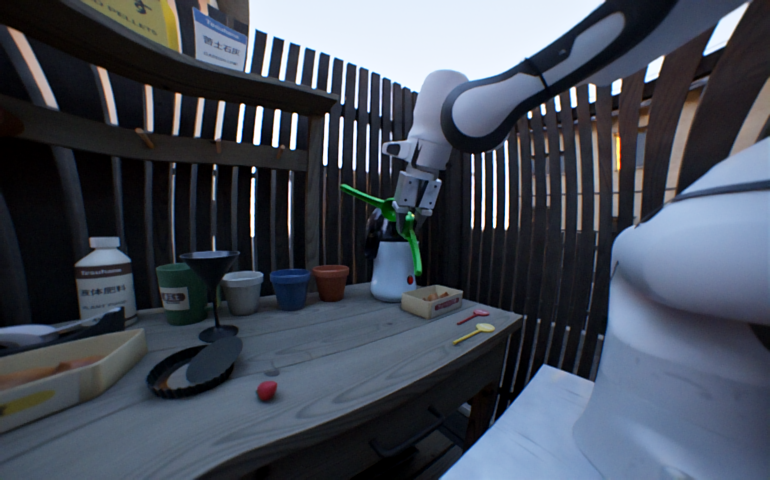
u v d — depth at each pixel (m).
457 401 0.404
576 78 0.206
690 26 0.199
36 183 0.399
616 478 0.247
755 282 0.151
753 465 0.202
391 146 0.425
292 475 0.211
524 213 0.893
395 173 0.997
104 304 0.351
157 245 0.512
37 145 0.398
